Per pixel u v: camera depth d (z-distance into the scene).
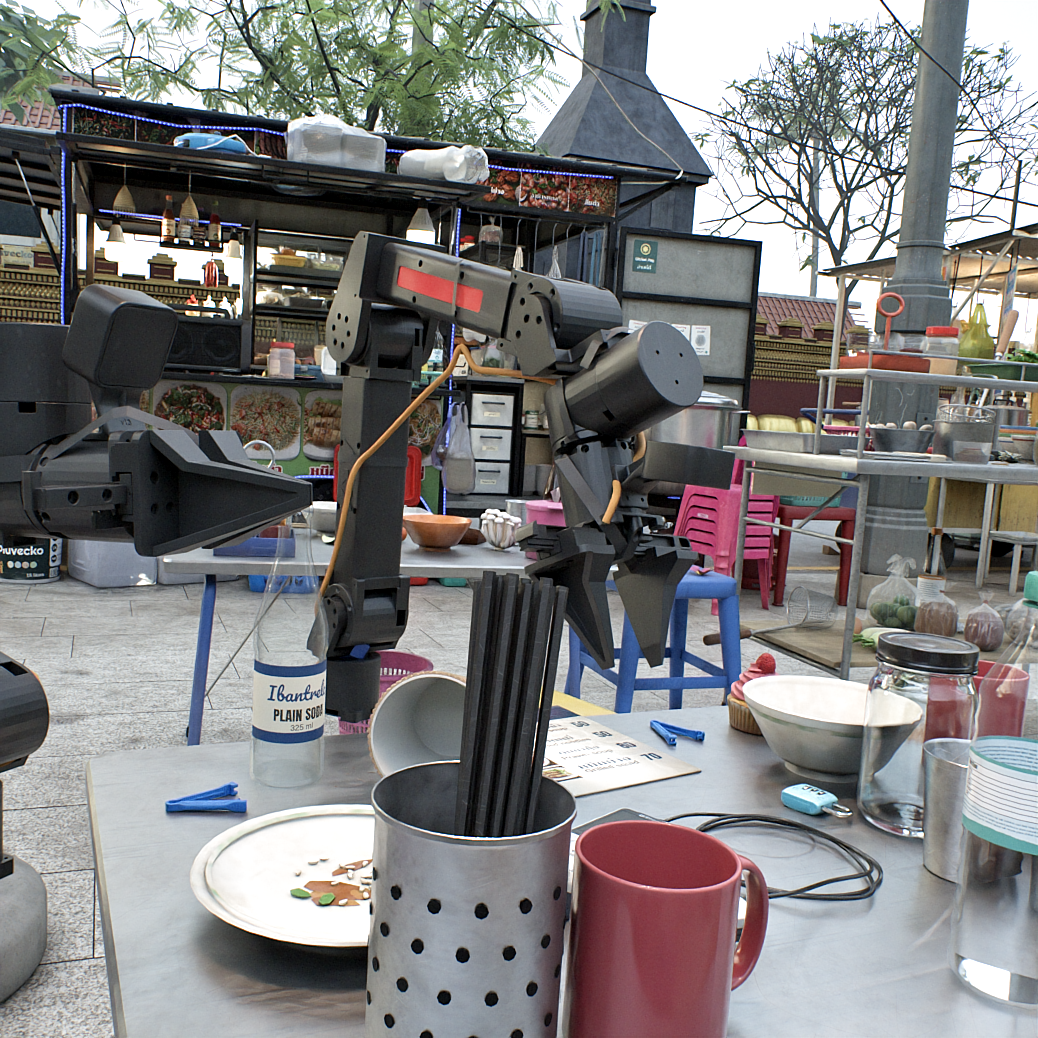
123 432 0.508
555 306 0.727
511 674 0.496
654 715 1.076
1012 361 2.601
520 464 5.611
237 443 0.539
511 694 0.493
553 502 2.151
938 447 2.768
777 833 0.784
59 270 4.502
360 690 0.994
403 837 0.446
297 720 0.808
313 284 6.264
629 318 5.245
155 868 0.668
